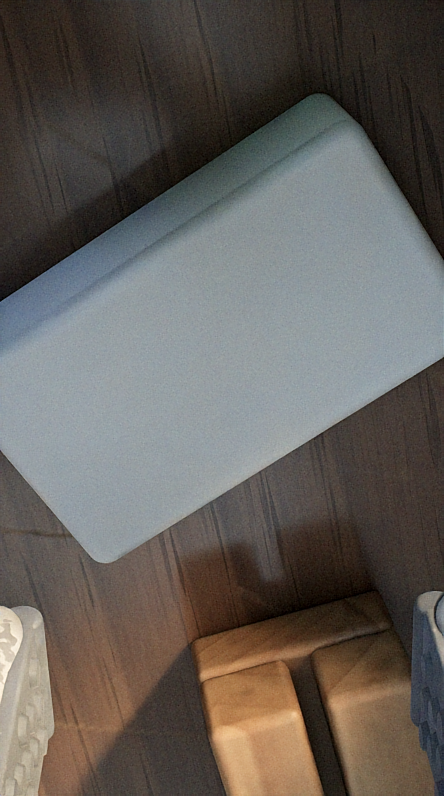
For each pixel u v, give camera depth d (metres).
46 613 0.254
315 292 0.209
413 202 0.227
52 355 0.208
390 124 0.221
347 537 0.254
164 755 0.271
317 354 0.213
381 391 0.217
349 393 0.217
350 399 0.217
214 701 0.242
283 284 0.208
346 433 0.244
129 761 0.271
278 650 0.250
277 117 0.217
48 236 0.223
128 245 0.211
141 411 0.214
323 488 0.249
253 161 0.208
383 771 0.242
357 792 0.244
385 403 0.243
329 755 0.260
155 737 0.269
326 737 0.258
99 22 0.209
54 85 0.212
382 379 0.216
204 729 0.270
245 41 0.212
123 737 0.268
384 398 0.242
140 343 0.209
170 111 0.216
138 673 0.262
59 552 0.249
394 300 0.211
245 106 0.217
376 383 0.217
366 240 0.206
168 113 0.216
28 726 0.131
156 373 0.212
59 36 0.209
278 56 0.214
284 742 0.237
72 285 0.211
